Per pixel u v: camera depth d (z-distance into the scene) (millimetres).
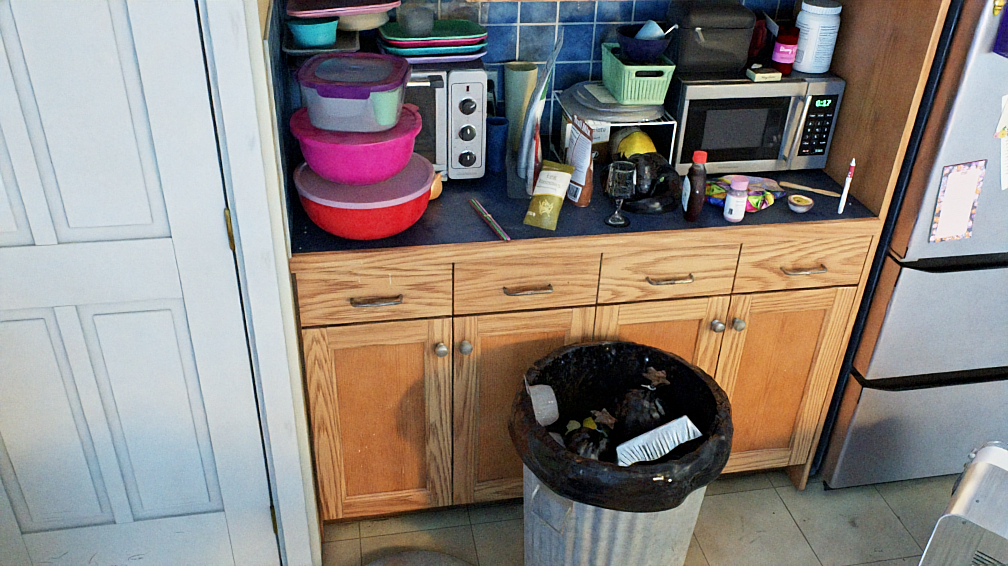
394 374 2069
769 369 2299
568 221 2010
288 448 2016
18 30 1457
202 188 1662
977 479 1970
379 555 2310
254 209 1686
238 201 1671
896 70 1983
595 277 2021
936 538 1932
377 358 2034
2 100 1508
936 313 2181
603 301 2062
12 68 1492
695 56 2149
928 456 2474
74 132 1563
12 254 1658
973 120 1894
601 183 2120
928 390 2326
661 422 1949
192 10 1490
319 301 1911
